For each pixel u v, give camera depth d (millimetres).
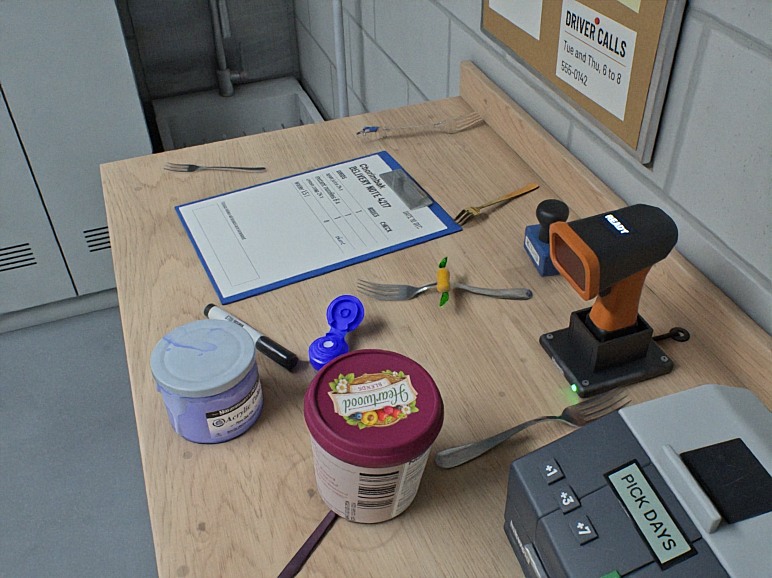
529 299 885
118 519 1718
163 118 2326
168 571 635
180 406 704
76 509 1741
